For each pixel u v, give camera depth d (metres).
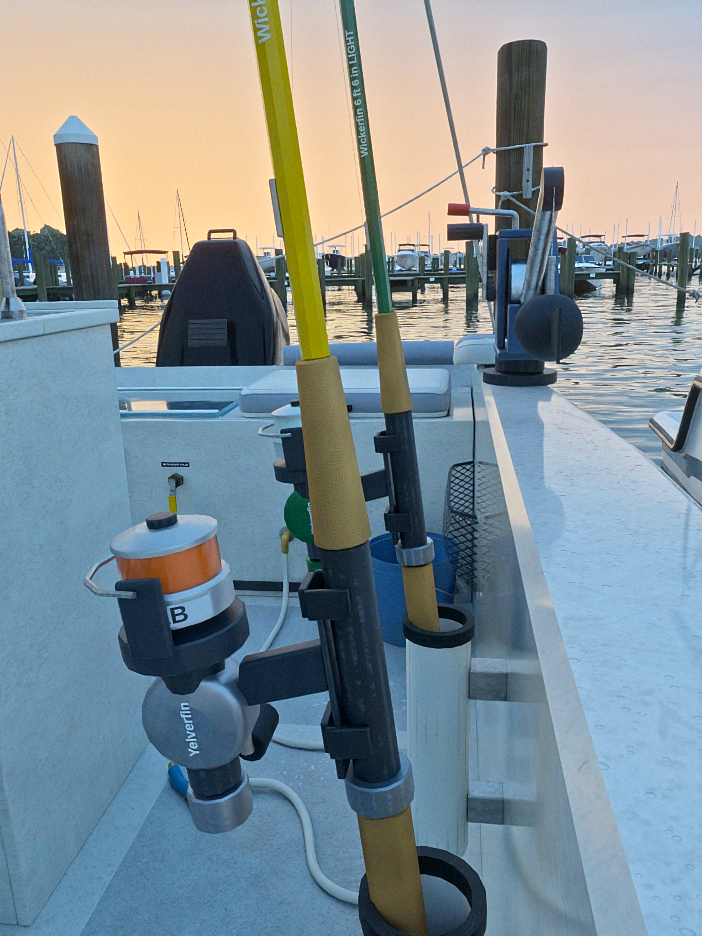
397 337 0.590
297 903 1.136
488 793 0.688
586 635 0.398
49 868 1.157
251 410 2.083
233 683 0.348
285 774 1.427
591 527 0.569
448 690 0.642
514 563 0.576
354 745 0.335
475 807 0.688
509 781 0.607
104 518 1.327
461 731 0.660
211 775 0.356
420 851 0.396
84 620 1.259
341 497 0.309
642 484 0.682
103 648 1.328
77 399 1.229
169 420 2.104
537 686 0.406
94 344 1.285
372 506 2.086
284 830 1.285
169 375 2.675
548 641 0.406
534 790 0.417
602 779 0.285
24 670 1.085
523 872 0.478
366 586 0.322
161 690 0.345
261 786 1.378
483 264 1.327
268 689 0.346
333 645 0.343
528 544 0.548
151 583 0.306
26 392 1.084
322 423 0.302
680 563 0.494
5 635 1.039
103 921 1.115
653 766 0.291
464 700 0.655
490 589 0.976
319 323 0.298
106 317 1.306
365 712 0.334
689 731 0.313
